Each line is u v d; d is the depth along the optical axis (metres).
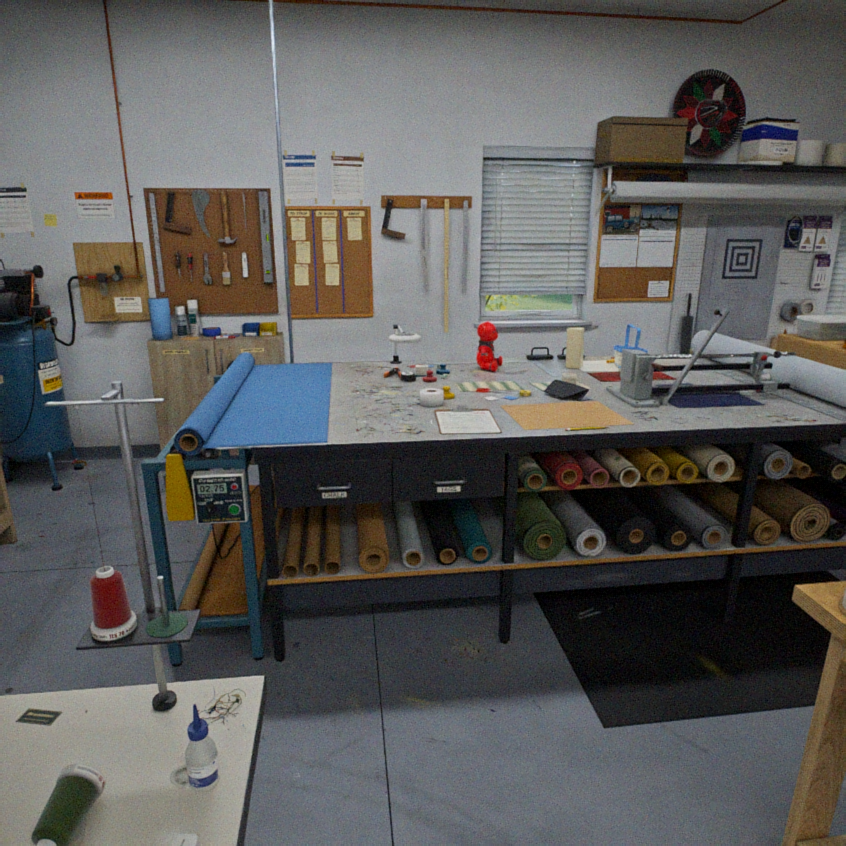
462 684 2.325
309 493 2.252
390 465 2.259
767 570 2.661
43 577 3.024
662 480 2.423
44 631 2.619
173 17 3.821
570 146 4.344
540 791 1.880
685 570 2.606
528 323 4.628
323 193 4.231
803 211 4.693
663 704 2.217
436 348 4.646
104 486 4.091
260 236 4.237
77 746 1.078
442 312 4.573
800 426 2.418
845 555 2.692
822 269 4.780
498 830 1.757
